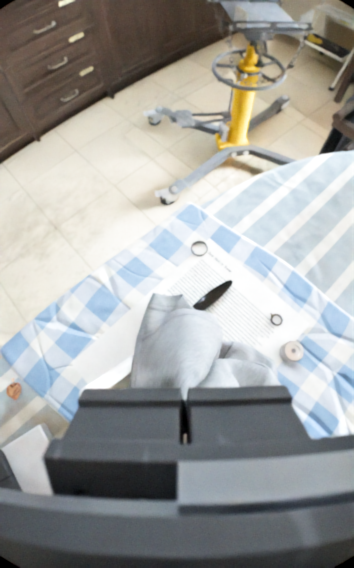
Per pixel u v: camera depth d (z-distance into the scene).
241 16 0.821
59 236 1.460
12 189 1.595
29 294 1.346
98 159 1.648
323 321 0.353
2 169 1.660
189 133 1.702
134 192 1.547
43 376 0.339
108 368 0.340
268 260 0.386
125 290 0.377
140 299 0.371
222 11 1.902
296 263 0.384
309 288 0.369
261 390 0.067
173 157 1.632
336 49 1.675
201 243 0.399
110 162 1.635
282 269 0.381
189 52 2.019
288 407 0.063
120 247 1.424
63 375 0.339
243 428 0.058
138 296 0.373
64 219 1.498
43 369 0.342
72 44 1.400
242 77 1.141
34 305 1.325
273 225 0.407
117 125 1.753
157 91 1.871
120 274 0.384
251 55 1.090
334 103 1.796
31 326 0.361
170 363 0.187
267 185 0.434
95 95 1.743
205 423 0.060
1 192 1.591
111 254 1.411
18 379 0.339
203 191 1.535
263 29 0.871
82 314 0.366
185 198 1.522
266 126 1.710
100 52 1.540
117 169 1.613
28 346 0.351
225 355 0.329
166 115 1.623
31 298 1.338
